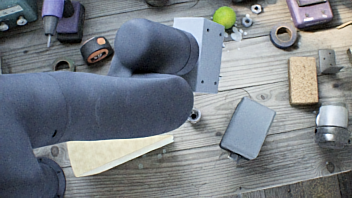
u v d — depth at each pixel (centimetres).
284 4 95.6
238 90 91.3
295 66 89.0
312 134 88.5
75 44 95.0
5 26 91.2
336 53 92.4
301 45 93.1
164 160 88.4
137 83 46.5
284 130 88.9
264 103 90.4
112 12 96.5
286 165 87.2
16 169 32.4
